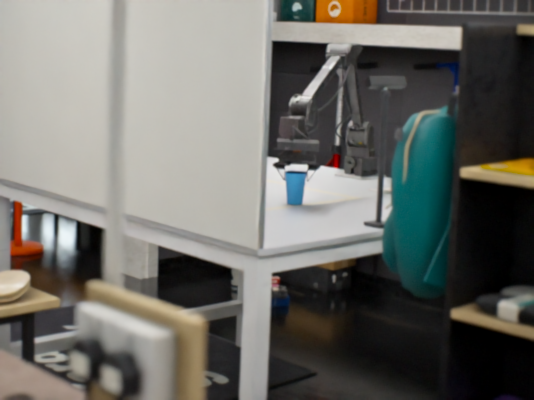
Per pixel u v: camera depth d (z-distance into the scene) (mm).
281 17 5482
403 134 2362
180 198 2692
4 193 3483
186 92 2653
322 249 2632
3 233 3548
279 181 3585
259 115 2439
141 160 2821
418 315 4979
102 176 2976
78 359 1142
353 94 3607
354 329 4723
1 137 3448
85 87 3026
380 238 2776
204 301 5145
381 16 5309
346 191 3405
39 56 3227
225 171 2545
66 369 4033
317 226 2787
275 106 5928
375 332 4682
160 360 1085
